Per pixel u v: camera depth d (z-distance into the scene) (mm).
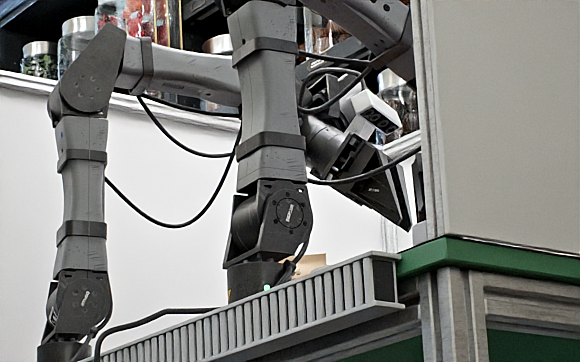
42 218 2488
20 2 4753
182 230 2634
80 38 4687
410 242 2846
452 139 1296
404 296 1316
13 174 2479
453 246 1273
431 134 1300
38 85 2524
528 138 1348
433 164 1293
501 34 1363
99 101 2024
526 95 1361
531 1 1396
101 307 1946
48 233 2487
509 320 1310
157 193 2625
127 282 2546
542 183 1343
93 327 1937
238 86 2106
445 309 1273
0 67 4823
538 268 1322
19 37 4891
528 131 1350
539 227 1327
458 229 1273
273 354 1447
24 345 2412
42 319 2441
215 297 2636
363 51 3450
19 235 2456
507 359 1649
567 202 1355
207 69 2097
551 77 1385
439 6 1328
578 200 1363
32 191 2490
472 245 1286
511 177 1324
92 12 4788
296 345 1421
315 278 1346
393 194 2045
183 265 2617
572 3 1428
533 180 1338
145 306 2554
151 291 2568
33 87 2517
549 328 1358
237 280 1625
